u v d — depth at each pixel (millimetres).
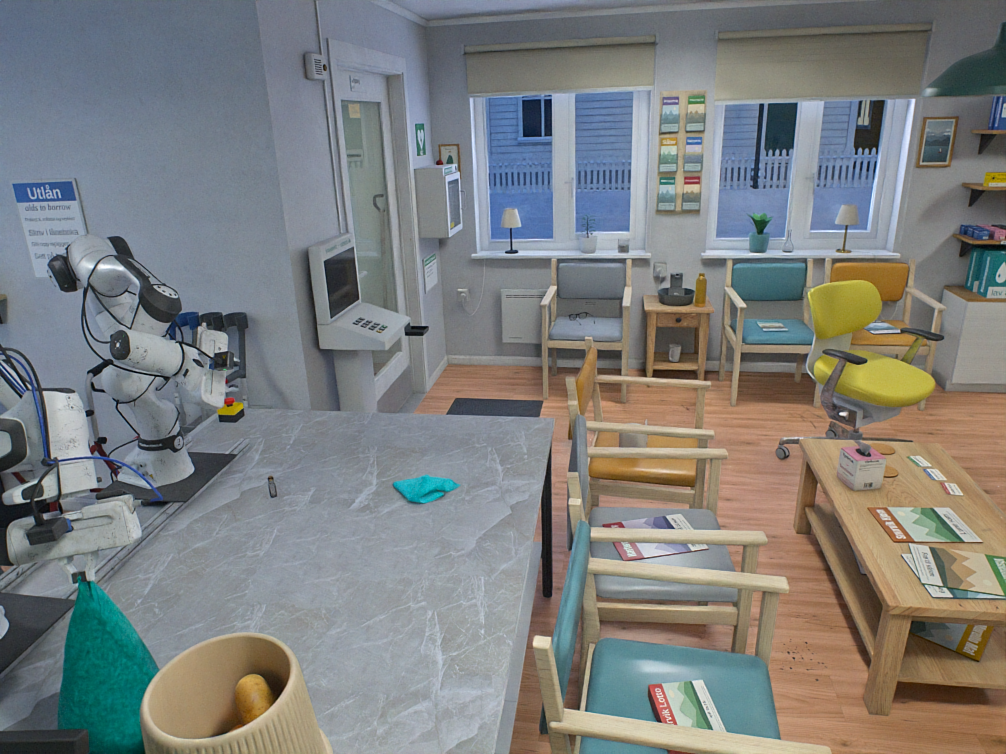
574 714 1327
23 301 3047
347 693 1288
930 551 2121
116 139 2699
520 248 5024
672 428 2528
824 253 4527
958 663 2071
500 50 4431
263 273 2788
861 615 2295
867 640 2184
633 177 4726
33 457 1082
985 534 2208
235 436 2404
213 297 2867
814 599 2590
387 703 1262
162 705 1027
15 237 2939
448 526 1816
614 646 1773
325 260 2833
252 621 1489
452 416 2497
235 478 2111
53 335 3082
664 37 4273
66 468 1079
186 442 2317
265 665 1117
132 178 2745
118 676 1147
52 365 3141
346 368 3063
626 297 4379
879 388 3154
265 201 2679
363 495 1986
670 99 4367
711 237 4758
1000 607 1881
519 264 4945
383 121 4019
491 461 2155
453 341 5244
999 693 2124
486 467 2119
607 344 4345
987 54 1823
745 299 4567
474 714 1231
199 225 2764
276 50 2581
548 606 2621
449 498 1952
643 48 4301
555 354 4908
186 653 1060
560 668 1315
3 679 1343
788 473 3506
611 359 5064
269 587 1599
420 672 1332
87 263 1684
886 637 1974
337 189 3157
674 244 4704
